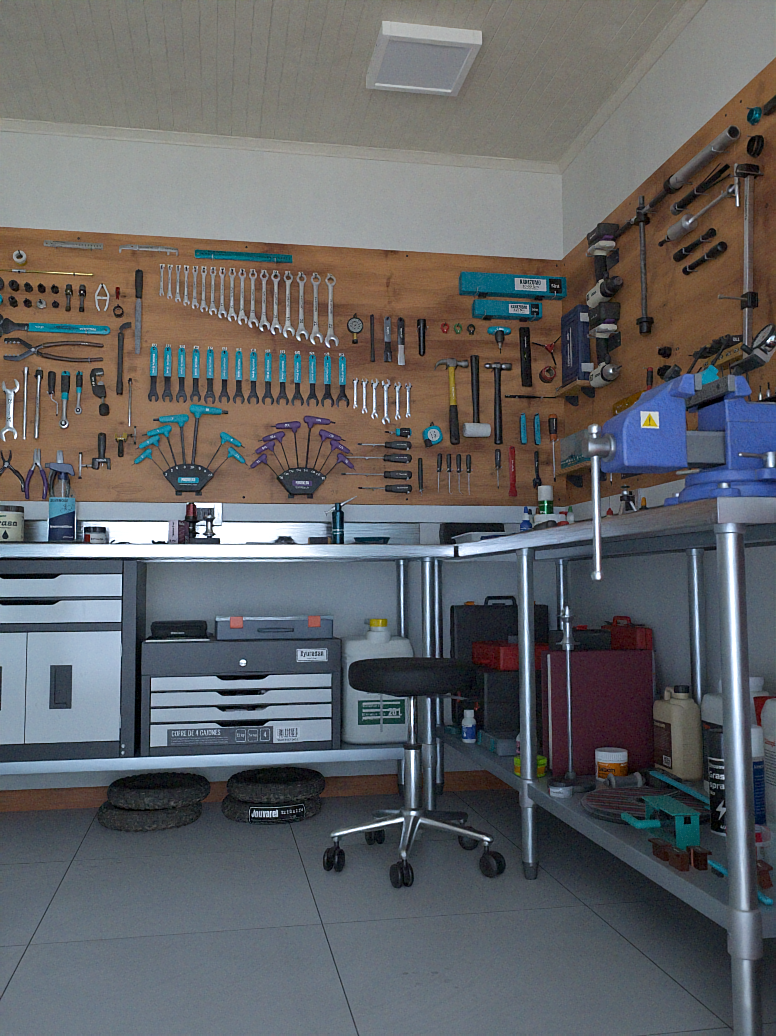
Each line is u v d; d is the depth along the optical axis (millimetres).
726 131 2360
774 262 2228
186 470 3230
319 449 3348
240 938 1963
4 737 2687
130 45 2832
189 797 2900
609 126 3218
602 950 1886
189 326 3333
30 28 2744
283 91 3100
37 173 3300
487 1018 1592
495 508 3469
